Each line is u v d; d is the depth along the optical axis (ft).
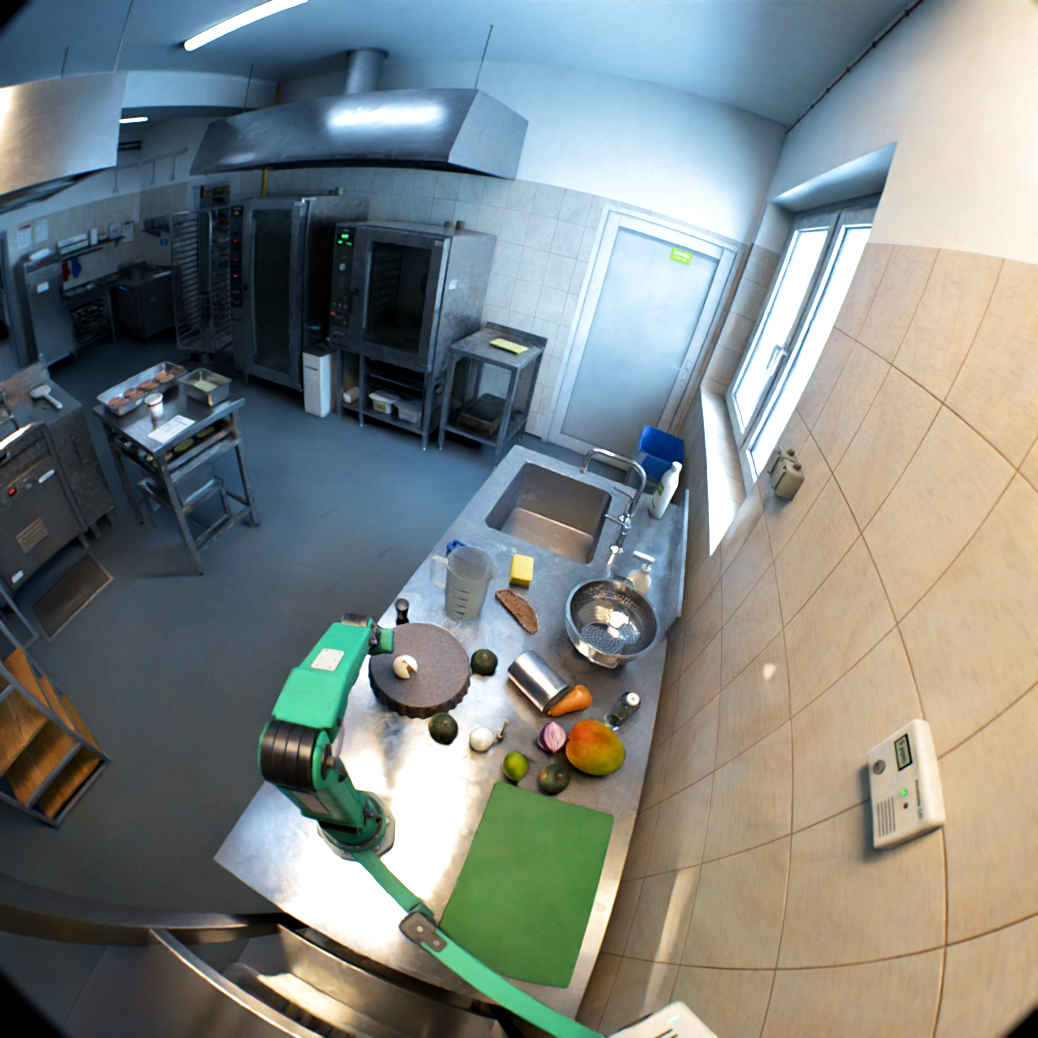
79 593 5.060
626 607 4.335
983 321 1.164
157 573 6.086
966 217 1.211
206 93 5.925
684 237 8.466
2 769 1.532
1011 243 0.891
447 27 5.008
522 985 1.634
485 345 9.922
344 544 7.978
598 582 4.252
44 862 1.582
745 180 7.190
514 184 8.831
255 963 1.347
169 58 3.667
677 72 5.492
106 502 5.966
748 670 2.755
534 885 2.248
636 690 3.812
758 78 4.451
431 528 8.893
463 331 10.273
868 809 1.074
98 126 1.990
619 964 1.869
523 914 2.058
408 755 2.903
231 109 7.319
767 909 1.202
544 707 3.480
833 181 3.825
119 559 5.939
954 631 1.075
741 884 1.495
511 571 4.516
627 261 9.264
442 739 2.988
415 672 3.282
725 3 2.593
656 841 2.668
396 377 10.750
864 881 0.848
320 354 10.144
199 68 4.909
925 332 1.674
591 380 11.261
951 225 1.367
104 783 3.101
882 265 2.235
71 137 1.720
